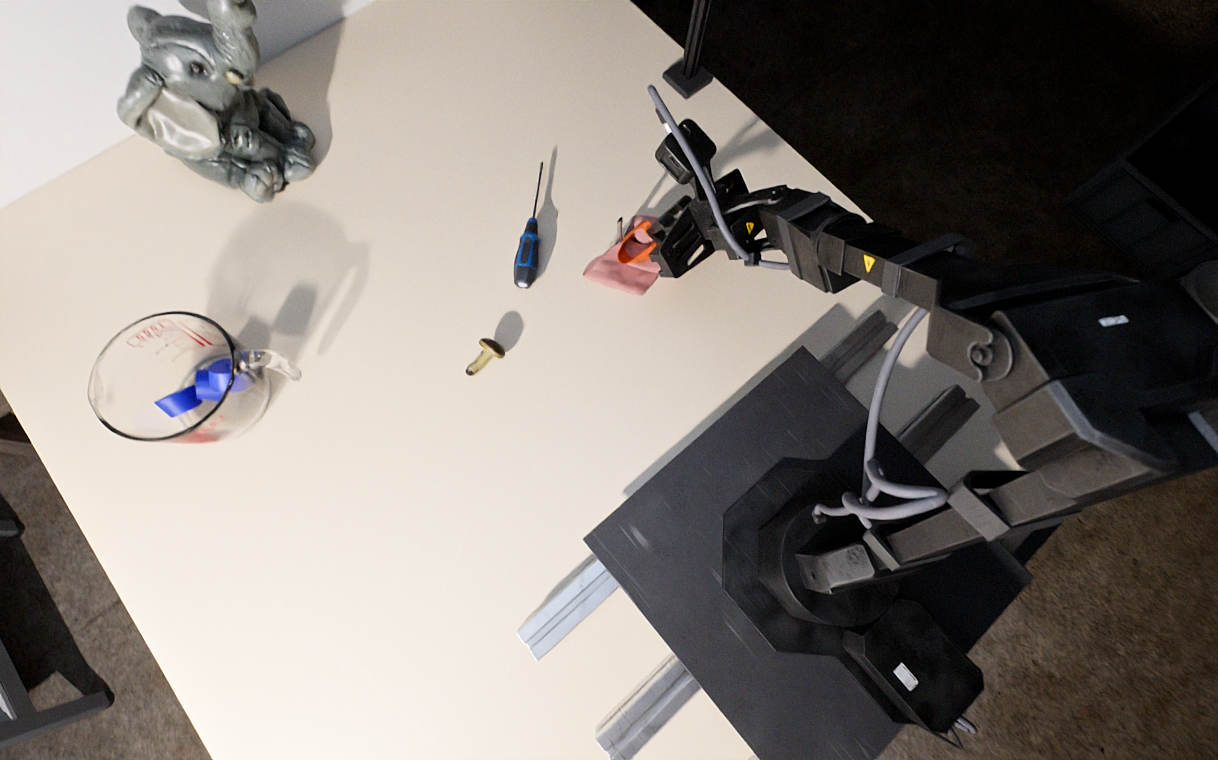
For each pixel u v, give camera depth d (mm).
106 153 783
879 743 554
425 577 631
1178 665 1388
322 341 710
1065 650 1391
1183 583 1446
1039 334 225
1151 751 1330
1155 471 194
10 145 706
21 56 648
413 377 699
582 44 864
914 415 699
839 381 671
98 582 1375
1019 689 1362
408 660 605
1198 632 1412
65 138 740
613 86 842
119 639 1339
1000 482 310
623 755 550
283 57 841
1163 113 1861
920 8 2009
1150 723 1348
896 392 711
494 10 879
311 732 583
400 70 839
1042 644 1393
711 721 596
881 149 1822
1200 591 1441
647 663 611
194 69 598
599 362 712
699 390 705
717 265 757
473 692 598
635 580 592
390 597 624
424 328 719
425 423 682
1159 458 193
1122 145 1854
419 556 637
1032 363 221
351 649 607
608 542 603
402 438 676
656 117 827
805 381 663
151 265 734
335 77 832
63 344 699
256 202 766
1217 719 1354
